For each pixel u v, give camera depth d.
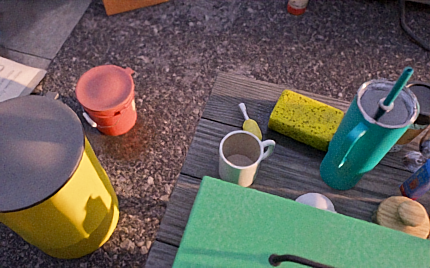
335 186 0.769
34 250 1.559
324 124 0.805
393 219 0.708
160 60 2.070
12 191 1.060
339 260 0.547
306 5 2.195
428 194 0.777
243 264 0.546
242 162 0.811
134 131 1.843
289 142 0.840
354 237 0.564
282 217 0.580
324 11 2.249
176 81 1.995
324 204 0.704
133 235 1.586
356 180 0.742
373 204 0.767
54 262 1.534
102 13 2.260
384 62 2.047
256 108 0.888
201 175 0.803
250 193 0.601
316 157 0.821
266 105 0.892
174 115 1.888
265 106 0.891
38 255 1.549
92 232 1.407
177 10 2.266
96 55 2.093
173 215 0.759
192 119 1.875
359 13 2.238
